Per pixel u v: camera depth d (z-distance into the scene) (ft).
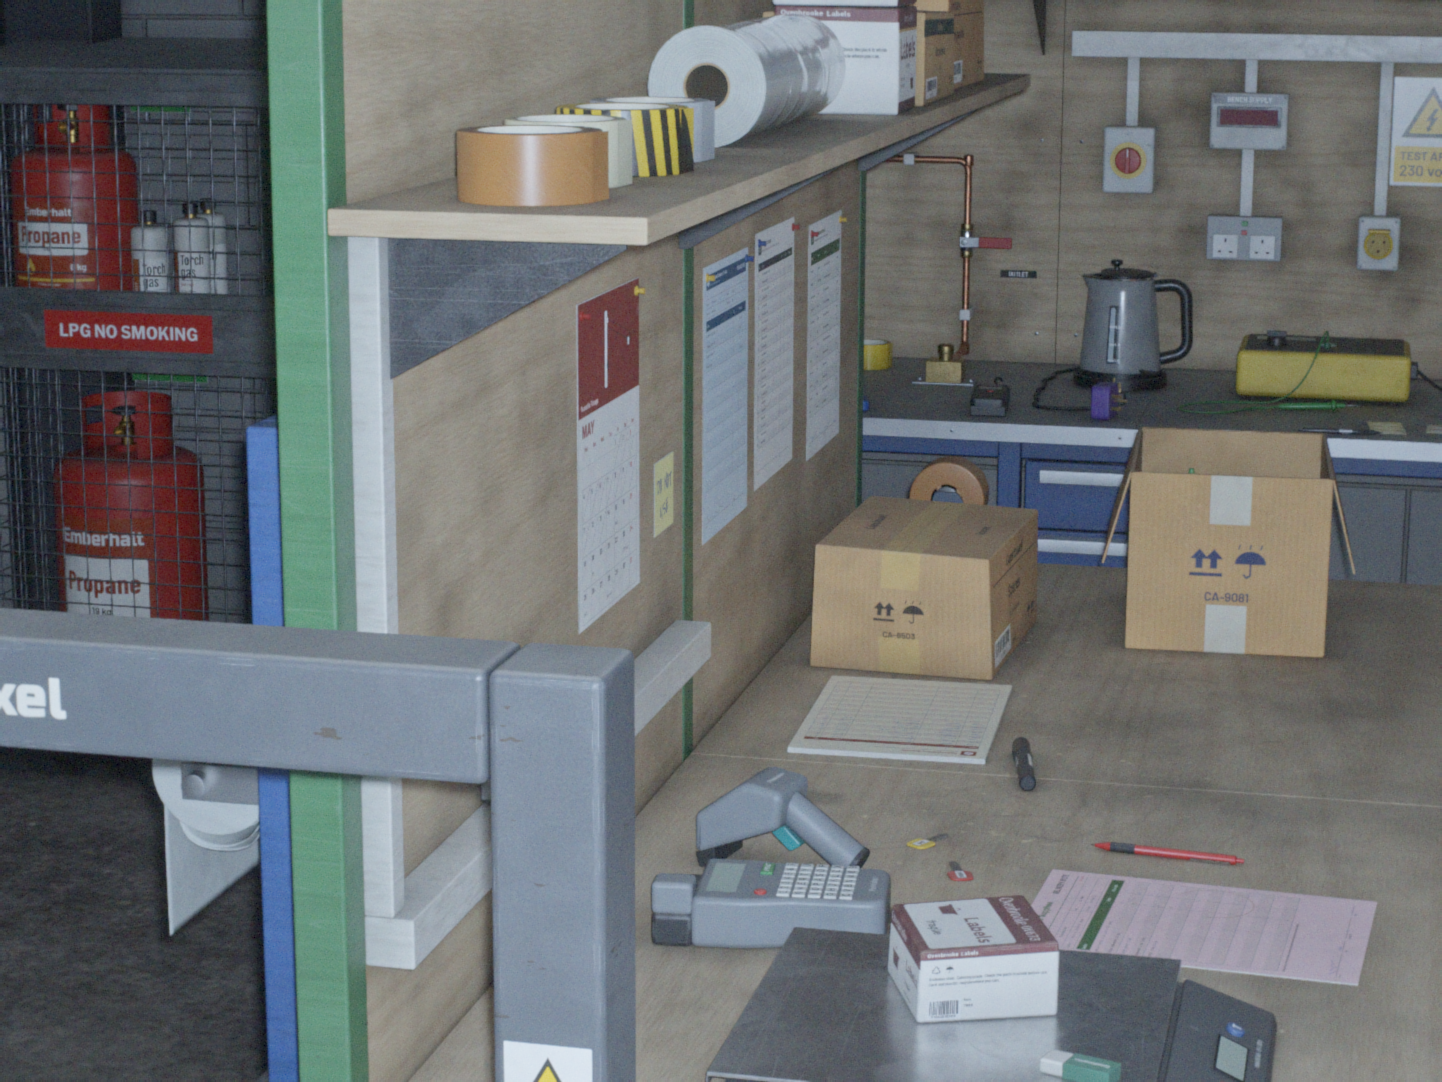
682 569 9.414
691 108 6.960
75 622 5.155
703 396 9.566
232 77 17.104
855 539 10.758
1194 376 17.896
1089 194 18.115
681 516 9.357
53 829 18.023
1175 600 10.970
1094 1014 6.909
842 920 7.718
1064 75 17.991
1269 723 10.006
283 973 7.226
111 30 19.312
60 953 15.829
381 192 6.371
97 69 17.426
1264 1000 7.393
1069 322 18.321
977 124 18.187
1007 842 8.682
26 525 20.149
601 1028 4.929
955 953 6.823
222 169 19.543
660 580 9.122
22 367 18.008
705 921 7.739
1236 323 18.070
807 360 11.307
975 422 16.157
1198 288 18.079
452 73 6.811
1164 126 17.912
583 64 7.922
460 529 7.066
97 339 17.890
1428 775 9.388
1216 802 9.090
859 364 12.435
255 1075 14.157
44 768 18.590
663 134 6.859
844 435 12.205
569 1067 4.952
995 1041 6.738
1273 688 10.472
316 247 6.050
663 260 8.935
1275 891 8.241
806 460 11.396
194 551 19.100
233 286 19.709
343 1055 6.453
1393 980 7.536
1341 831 8.797
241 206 19.569
